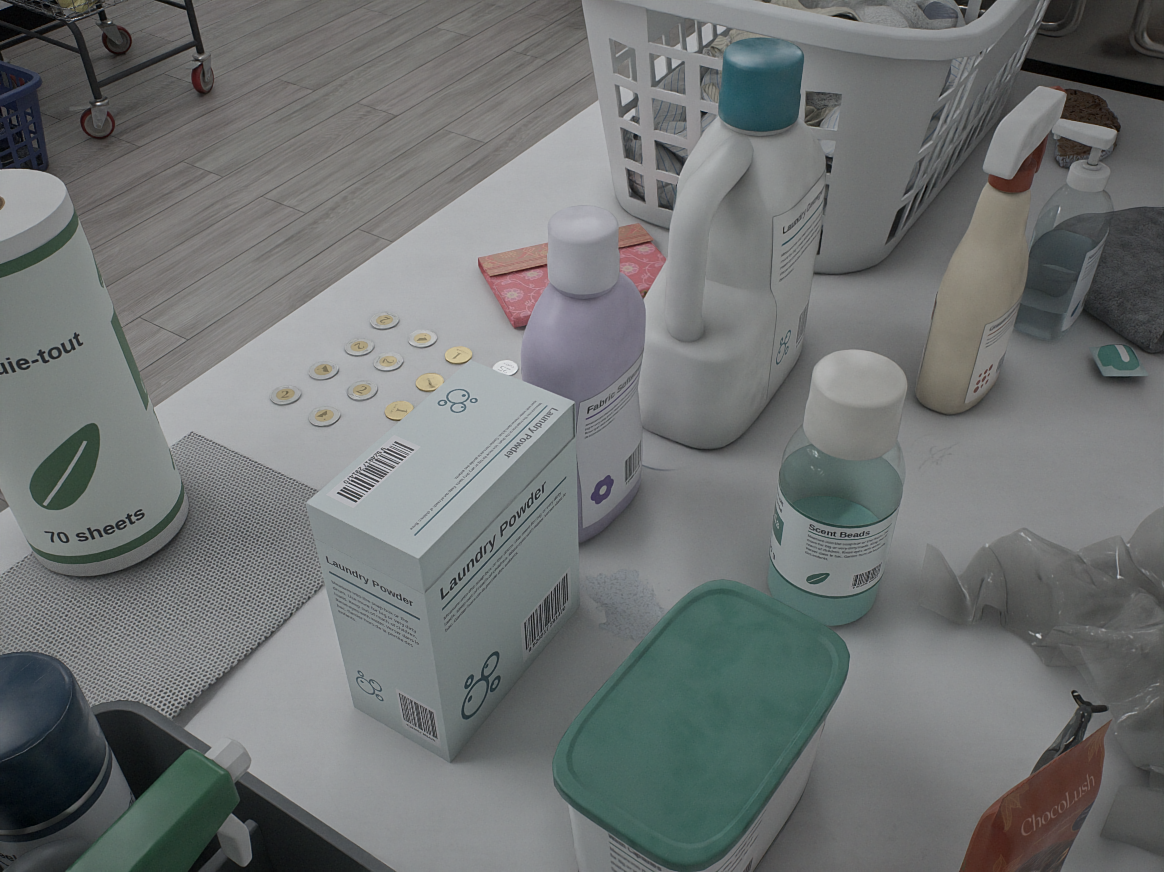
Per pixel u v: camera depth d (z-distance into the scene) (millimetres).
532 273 1186
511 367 1091
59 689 531
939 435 1012
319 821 616
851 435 742
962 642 843
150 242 3223
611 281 792
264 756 779
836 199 1125
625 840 605
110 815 570
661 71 1577
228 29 4328
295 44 4221
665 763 635
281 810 623
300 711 806
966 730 787
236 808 657
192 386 1078
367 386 1072
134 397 854
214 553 916
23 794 521
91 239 3238
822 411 745
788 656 688
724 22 1023
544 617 823
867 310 1154
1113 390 1055
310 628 861
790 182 915
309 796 756
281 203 3375
